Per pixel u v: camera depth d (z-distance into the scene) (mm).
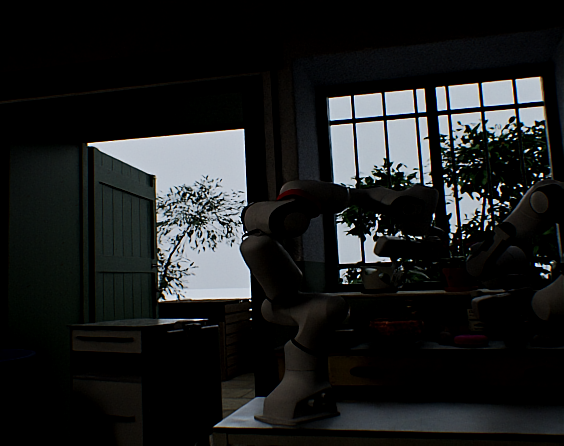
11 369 2223
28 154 2951
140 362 3113
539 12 2331
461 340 1919
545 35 2387
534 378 1808
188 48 2675
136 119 2972
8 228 2776
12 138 2852
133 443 2579
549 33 2368
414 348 1916
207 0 2681
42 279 2971
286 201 1584
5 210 2790
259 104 2551
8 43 2911
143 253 4223
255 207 1613
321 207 1629
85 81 2768
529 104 2834
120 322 2905
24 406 2345
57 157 3167
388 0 2481
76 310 3210
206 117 2974
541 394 2172
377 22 2481
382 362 1919
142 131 3212
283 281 1601
